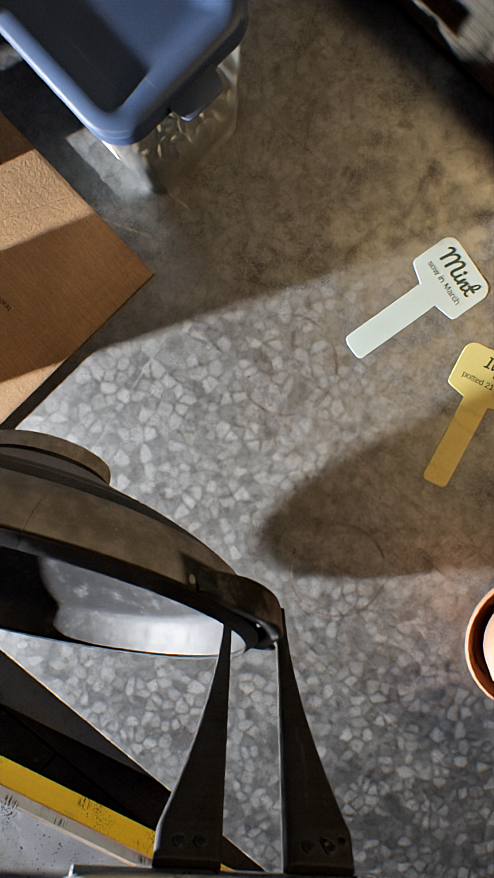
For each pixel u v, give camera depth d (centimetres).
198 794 25.1
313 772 26.3
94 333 45.5
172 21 29.6
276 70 43.6
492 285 45.0
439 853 49.8
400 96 43.7
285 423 46.2
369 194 44.4
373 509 46.8
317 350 45.6
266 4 43.1
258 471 46.6
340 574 47.4
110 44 29.7
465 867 49.9
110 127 29.8
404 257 44.9
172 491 46.8
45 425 46.3
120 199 44.6
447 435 46.2
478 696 48.4
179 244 44.9
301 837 23.9
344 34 43.3
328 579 47.4
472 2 37.4
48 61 29.5
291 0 43.1
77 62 29.8
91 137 44.1
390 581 47.4
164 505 46.9
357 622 47.8
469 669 46.7
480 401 45.9
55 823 55.2
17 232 44.4
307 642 48.0
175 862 23.1
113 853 55.3
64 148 44.2
